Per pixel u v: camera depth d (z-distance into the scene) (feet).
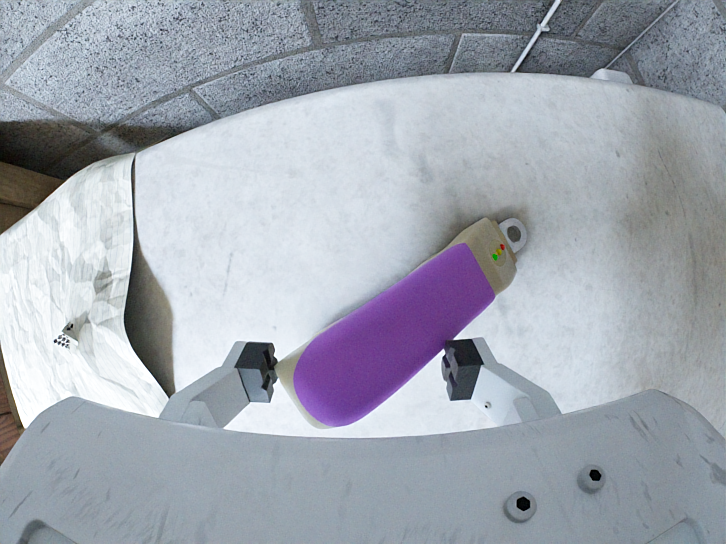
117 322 0.536
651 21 0.795
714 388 0.539
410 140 0.597
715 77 0.601
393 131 0.599
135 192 0.629
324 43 1.167
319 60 1.291
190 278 0.618
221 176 0.616
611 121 0.572
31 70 0.592
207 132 0.620
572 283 0.577
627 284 0.569
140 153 0.638
